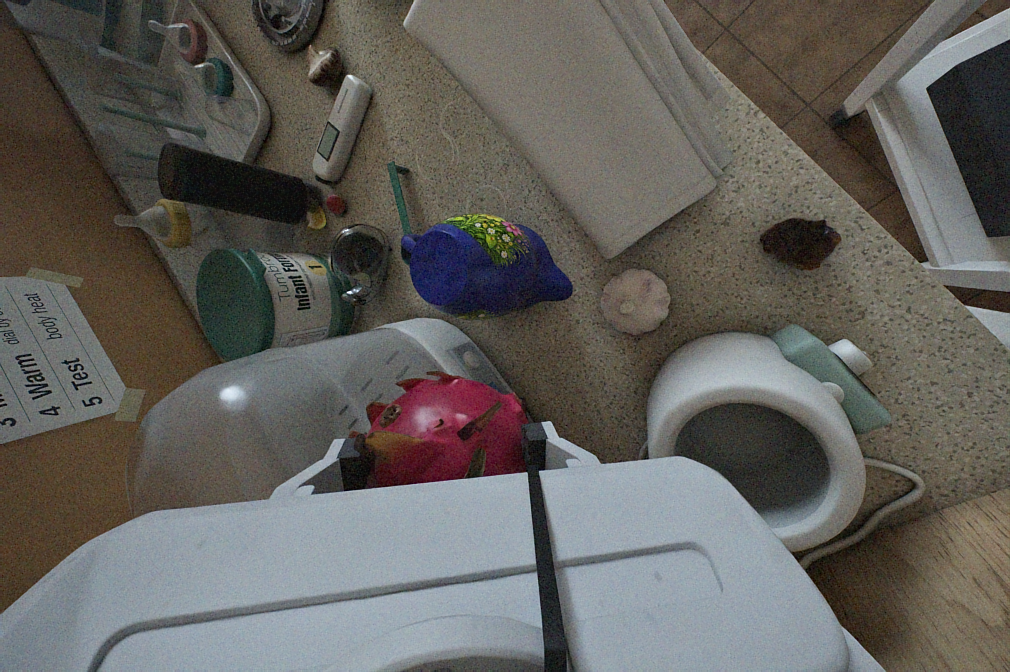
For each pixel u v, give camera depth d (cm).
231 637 8.4
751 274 31.0
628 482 12.9
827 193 28.0
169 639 8.3
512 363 42.6
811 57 94.8
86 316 45.0
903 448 28.4
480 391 19.7
